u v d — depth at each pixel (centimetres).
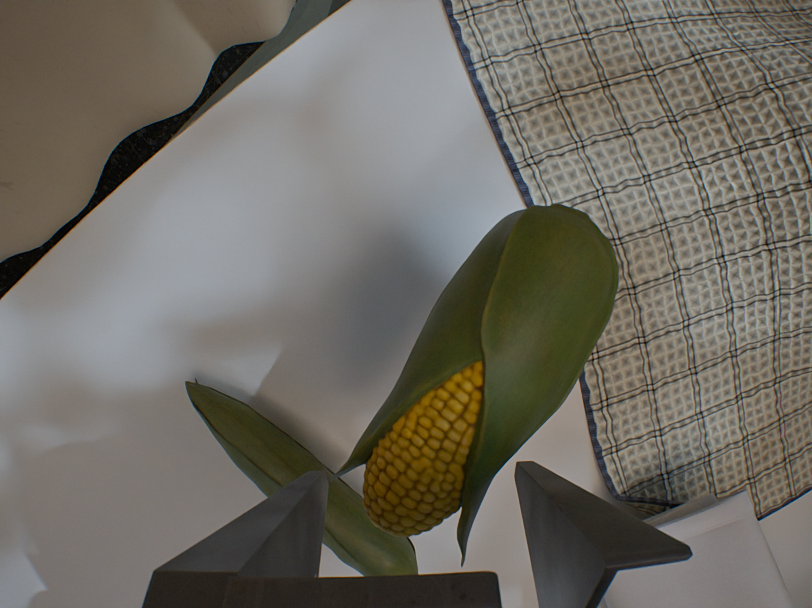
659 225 29.1
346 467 18.2
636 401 30.1
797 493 31.4
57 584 30.2
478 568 31.1
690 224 29.1
